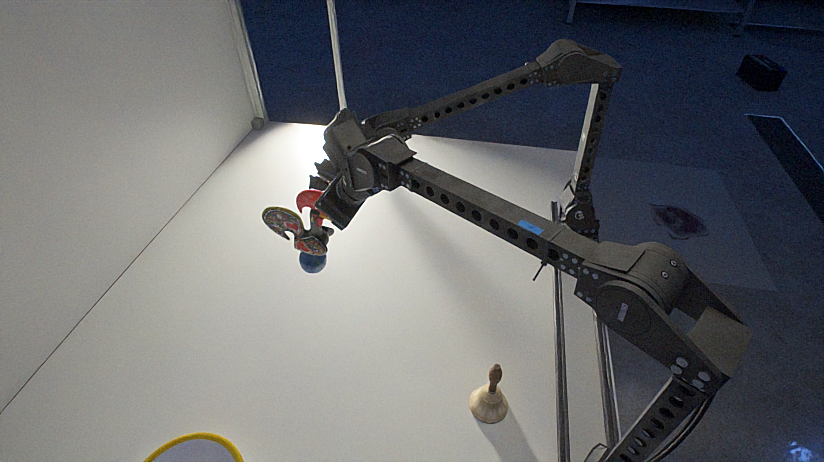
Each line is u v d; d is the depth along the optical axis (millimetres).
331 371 996
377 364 1008
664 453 587
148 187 1276
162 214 1348
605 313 439
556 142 3073
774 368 1781
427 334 1066
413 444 876
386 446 873
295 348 1041
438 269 1220
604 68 854
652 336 410
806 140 3078
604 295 429
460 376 984
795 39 4575
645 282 406
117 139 1144
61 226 1018
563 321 1064
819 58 4195
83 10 996
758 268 2188
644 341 420
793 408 1654
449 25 4885
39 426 902
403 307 1126
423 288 1171
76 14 980
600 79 865
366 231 1337
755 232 2382
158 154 1298
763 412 1647
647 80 3809
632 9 5296
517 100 3542
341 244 1297
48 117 951
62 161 999
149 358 1023
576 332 1064
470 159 1614
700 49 4343
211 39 1463
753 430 1598
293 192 1482
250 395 955
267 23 5025
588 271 441
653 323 402
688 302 451
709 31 4733
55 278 1019
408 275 1205
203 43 1426
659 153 2962
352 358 1020
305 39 4618
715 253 2269
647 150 2990
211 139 1539
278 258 1258
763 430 1597
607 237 2367
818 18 5110
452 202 575
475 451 864
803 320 1952
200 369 1001
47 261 994
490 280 1189
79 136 1033
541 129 3204
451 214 1390
